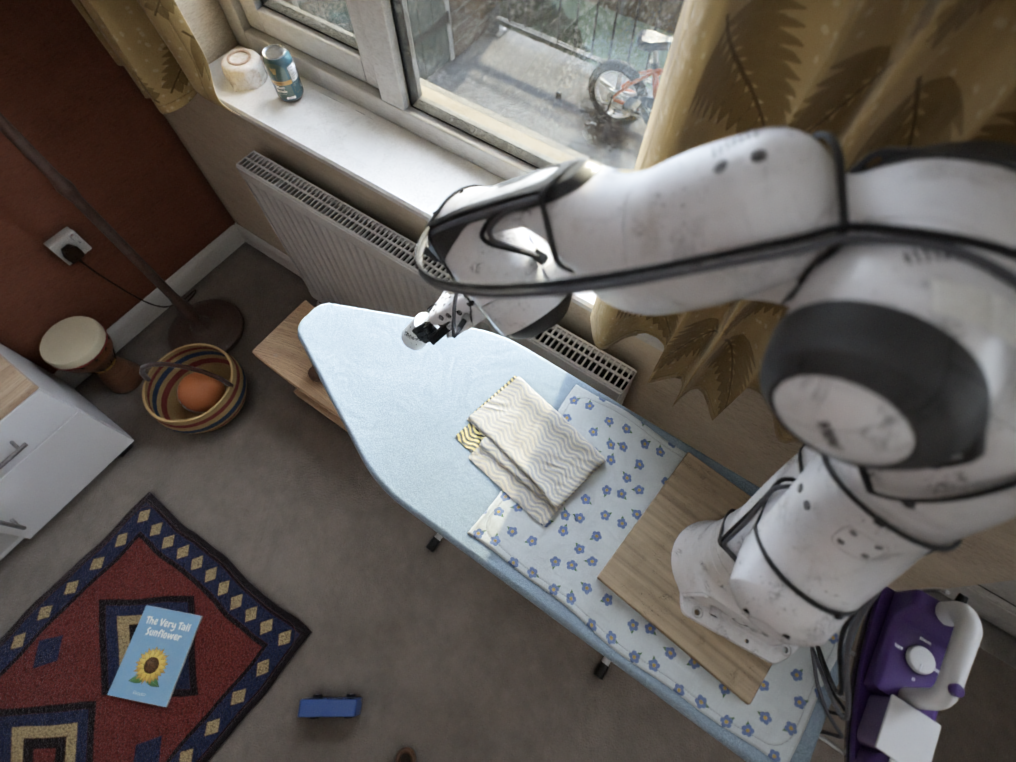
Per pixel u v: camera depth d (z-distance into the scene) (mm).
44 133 1524
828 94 481
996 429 297
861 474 381
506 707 1535
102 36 1354
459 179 1226
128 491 1814
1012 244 267
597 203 403
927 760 702
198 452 1875
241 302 2155
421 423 982
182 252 2085
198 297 2166
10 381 1443
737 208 304
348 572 1698
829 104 494
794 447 1104
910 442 258
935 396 242
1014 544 938
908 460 268
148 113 1725
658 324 1002
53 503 1688
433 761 1479
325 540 1742
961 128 426
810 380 271
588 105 965
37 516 1664
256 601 1650
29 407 1465
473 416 983
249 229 2176
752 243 307
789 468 586
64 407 1551
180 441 1893
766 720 776
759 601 501
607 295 426
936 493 341
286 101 1338
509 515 906
